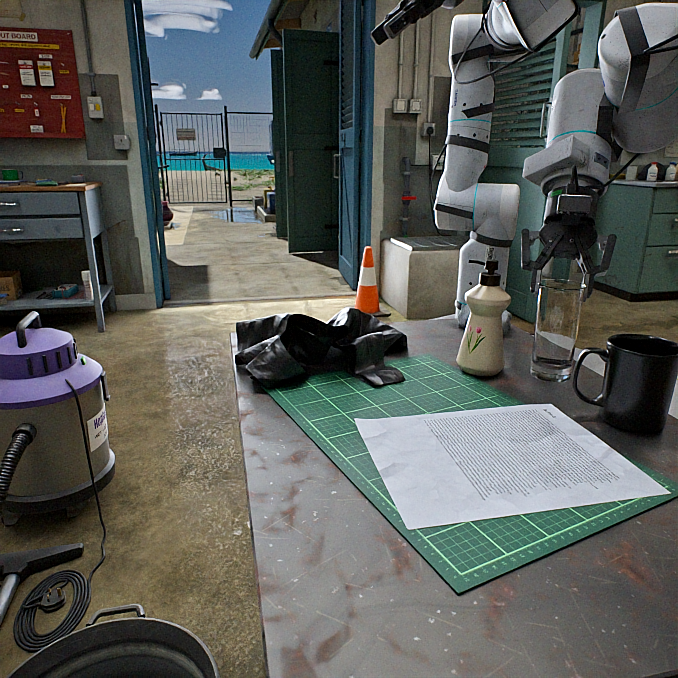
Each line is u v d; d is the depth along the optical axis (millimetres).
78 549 1478
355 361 859
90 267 3200
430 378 834
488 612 413
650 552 476
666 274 4007
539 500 541
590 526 505
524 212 3530
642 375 651
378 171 3901
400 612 412
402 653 379
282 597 426
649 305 3987
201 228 7842
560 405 752
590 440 655
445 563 459
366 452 627
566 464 604
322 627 399
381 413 721
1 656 1197
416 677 361
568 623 403
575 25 8290
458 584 436
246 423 698
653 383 650
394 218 4034
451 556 466
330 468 599
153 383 2606
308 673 364
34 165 3411
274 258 5668
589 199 758
